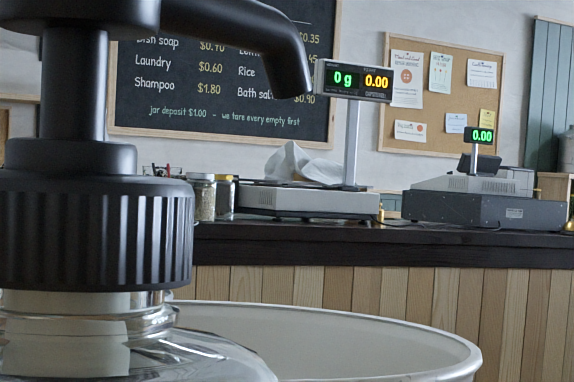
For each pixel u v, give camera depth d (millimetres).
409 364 454
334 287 2961
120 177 122
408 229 3026
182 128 4801
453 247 3158
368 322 475
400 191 5551
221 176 2785
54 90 127
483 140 3458
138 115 4667
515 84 5897
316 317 487
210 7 141
